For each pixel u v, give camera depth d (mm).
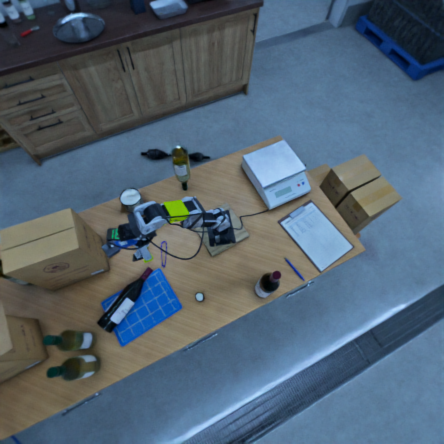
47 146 2406
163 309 1196
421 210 2442
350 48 3398
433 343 1974
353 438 1725
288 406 1921
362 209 1556
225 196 1447
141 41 2019
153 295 1220
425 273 2196
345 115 2909
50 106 2126
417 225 2377
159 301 1210
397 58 3306
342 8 3381
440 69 3259
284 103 2960
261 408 1912
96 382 1075
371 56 3343
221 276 1267
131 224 876
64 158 2585
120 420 1737
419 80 3180
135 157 2608
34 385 1065
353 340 1995
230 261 1299
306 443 1709
